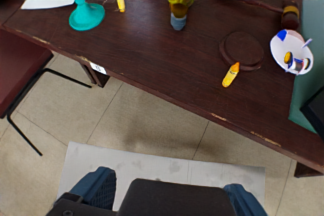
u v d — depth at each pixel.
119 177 0.472
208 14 0.479
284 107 0.380
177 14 0.402
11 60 0.759
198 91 0.395
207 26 0.462
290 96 0.390
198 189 0.056
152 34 0.452
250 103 0.384
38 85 1.257
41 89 1.245
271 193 0.983
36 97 1.223
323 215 0.914
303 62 0.378
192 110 0.401
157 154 1.083
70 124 1.150
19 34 0.491
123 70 0.415
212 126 1.139
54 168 1.049
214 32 0.454
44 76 1.284
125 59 0.425
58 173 1.039
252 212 0.086
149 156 0.492
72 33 0.460
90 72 1.128
